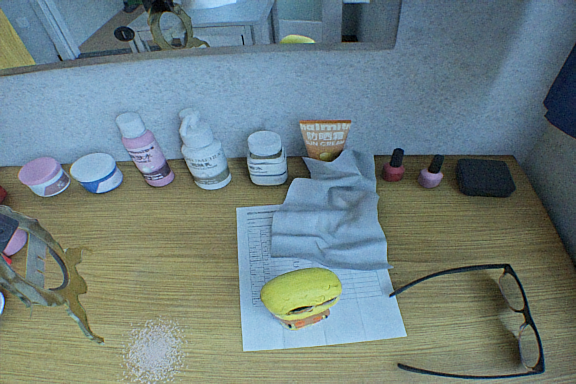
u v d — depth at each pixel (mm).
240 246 481
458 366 355
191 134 461
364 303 416
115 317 416
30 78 458
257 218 512
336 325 399
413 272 441
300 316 327
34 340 394
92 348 388
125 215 528
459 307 403
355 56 434
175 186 564
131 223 517
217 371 368
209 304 425
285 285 304
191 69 455
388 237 479
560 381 330
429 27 391
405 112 515
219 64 448
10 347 387
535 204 503
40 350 385
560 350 354
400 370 358
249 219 512
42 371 367
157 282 449
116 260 474
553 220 521
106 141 578
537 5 352
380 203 520
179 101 504
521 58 418
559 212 506
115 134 563
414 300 414
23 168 545
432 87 472
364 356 372
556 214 513
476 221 488
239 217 515
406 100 495
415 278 435
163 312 420
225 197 543
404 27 393
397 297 419
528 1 349
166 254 478
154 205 539
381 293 423
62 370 369
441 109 506
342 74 460
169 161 606
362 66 447
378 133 556
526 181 535
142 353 383
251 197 541
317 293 302
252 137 495
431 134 553
